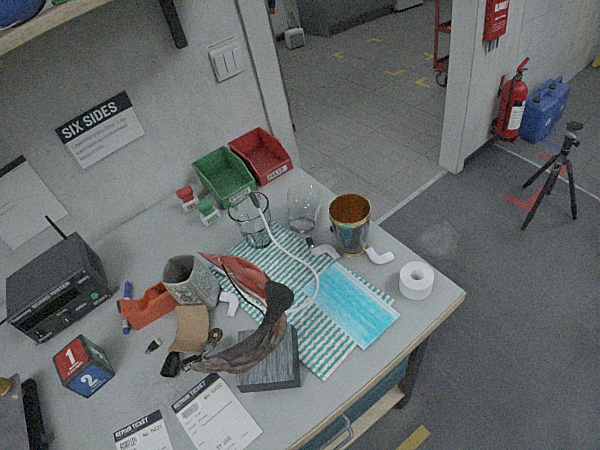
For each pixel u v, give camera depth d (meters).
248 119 1.020
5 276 0.783
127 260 0.836
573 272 1.504
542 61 2.103
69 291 0.677
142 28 0.705
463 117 1.793
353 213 0.728
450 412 1.225
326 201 0.858
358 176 2.229
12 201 0.708
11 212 0.718
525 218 1.777
